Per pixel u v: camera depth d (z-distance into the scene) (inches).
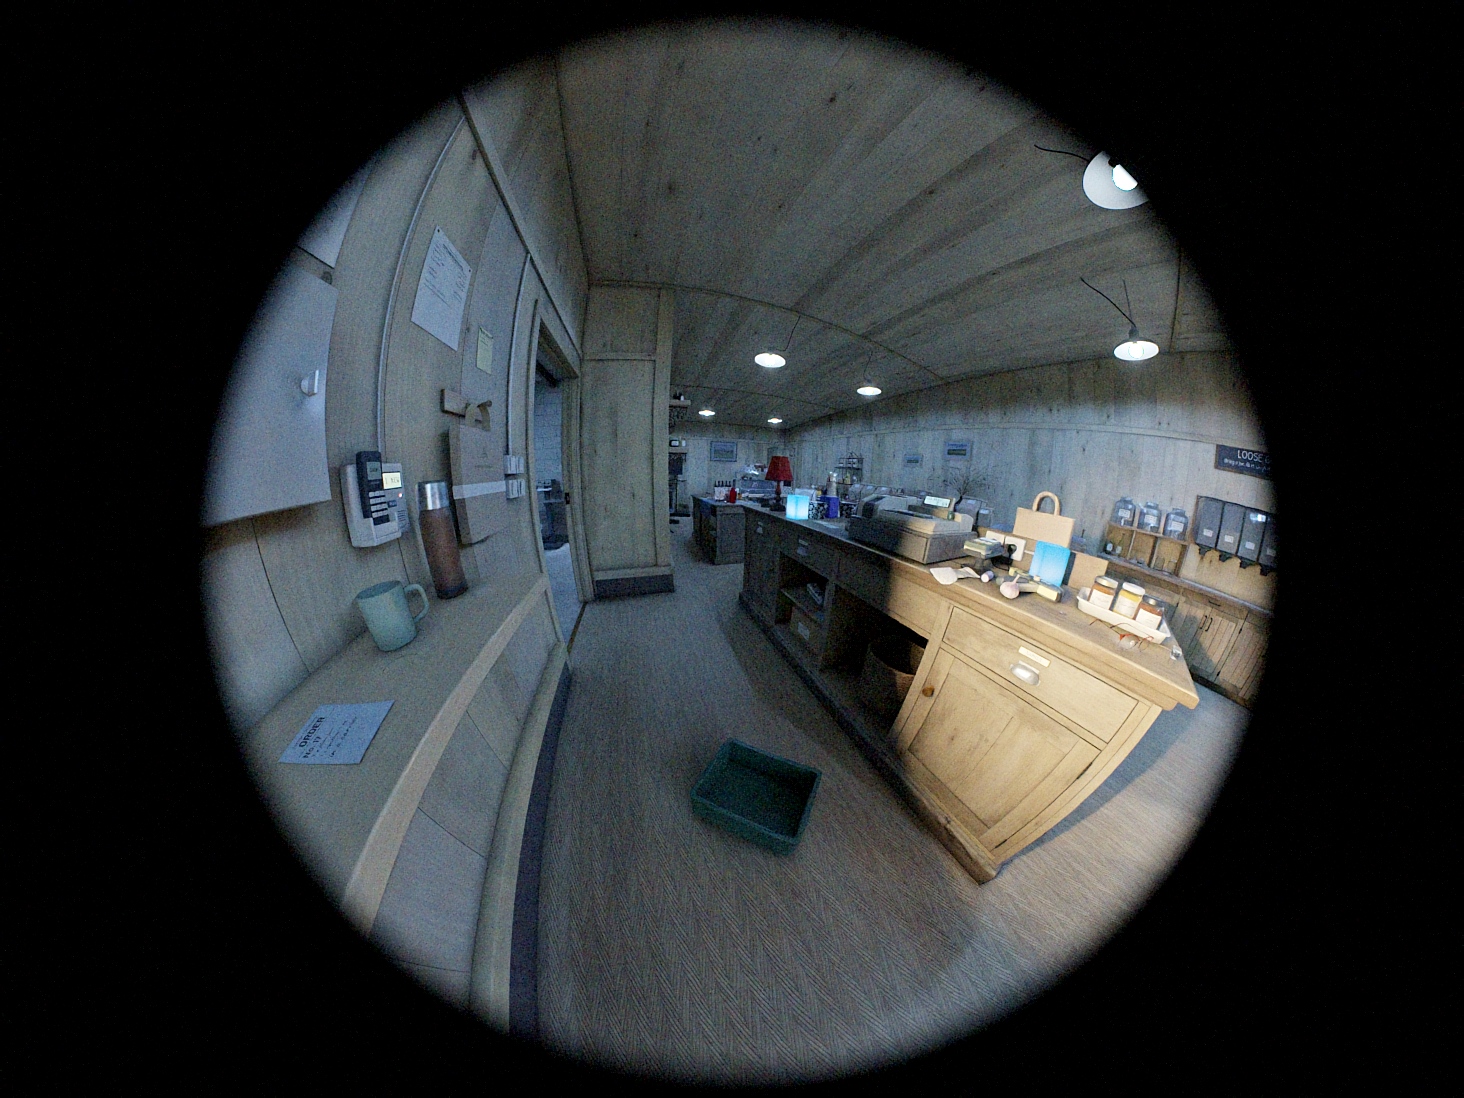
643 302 72.40
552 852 19.54
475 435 21.35
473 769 16.22
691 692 55.16
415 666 8.21
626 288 68.50
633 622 82.01
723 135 19.12
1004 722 18.90
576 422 75.66
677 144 20.52
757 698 54.12
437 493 13.72
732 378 169.13
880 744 36.37
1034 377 79.36
